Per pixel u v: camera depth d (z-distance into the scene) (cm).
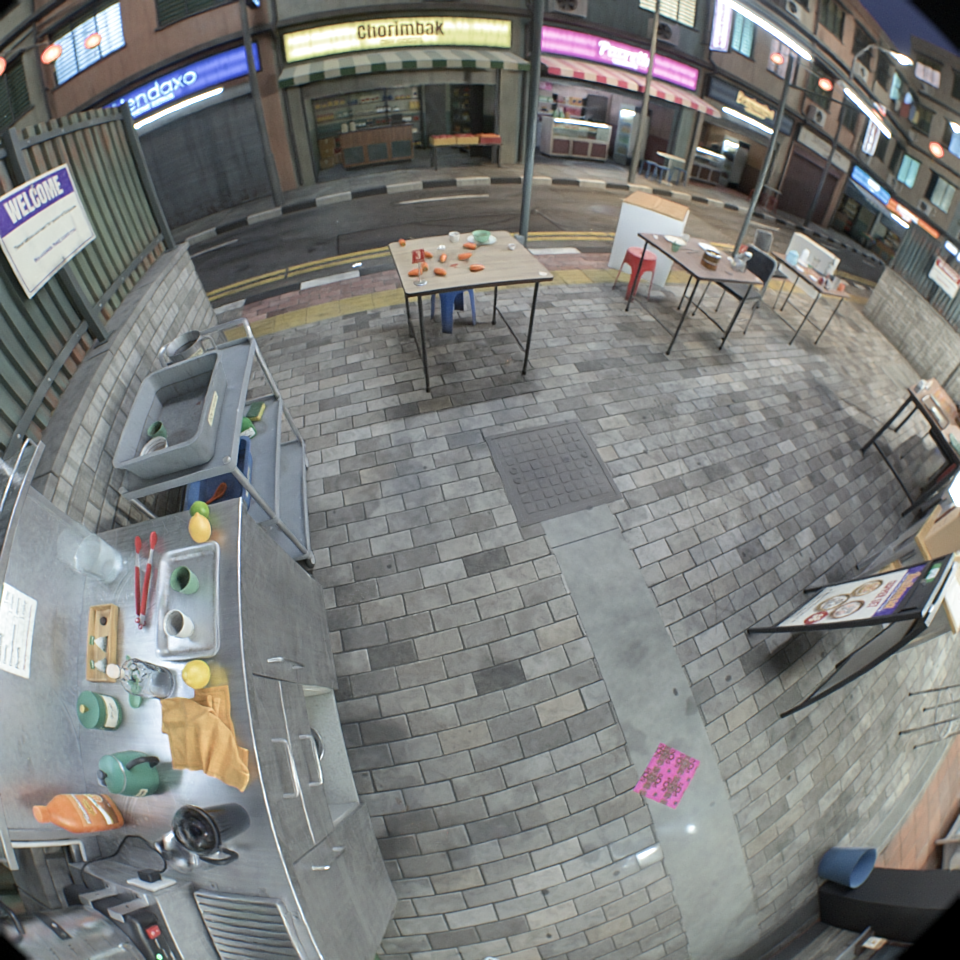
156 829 41.5
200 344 119.9
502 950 69.7
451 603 163.7
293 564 125.1
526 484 199.0
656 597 162.1
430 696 140.2
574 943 69.1
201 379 120.1
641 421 224.8
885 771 79.6
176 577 74.5
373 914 59.7
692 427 222.7
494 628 156.9
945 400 152.7
